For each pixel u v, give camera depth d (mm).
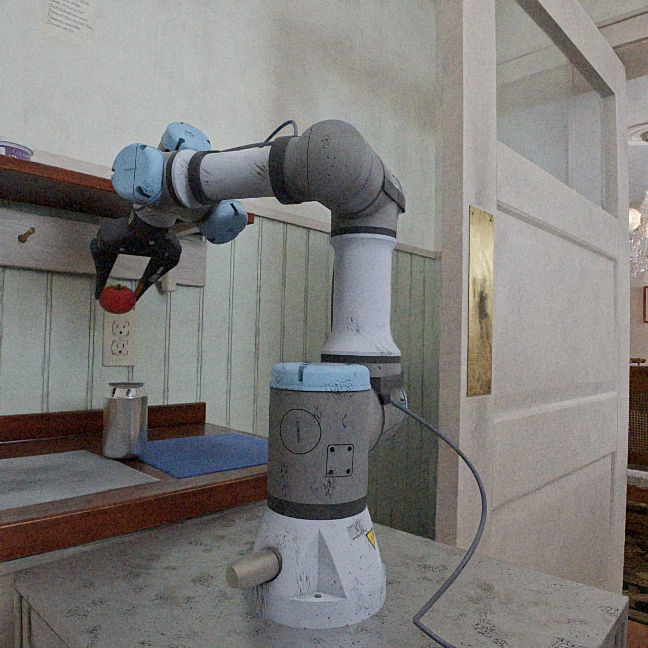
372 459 1615
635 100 2889
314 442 420
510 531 945
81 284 981
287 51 1365
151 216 718
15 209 896
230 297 1233
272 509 440
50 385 939
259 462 783
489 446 876
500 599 448
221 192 531
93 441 903
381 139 1657
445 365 830
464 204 821
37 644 432
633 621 1984
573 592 460
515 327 957
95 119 998
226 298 1224
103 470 704
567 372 1147
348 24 1545
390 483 1682
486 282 866
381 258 556
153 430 1034
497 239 921
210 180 525
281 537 421
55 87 942
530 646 374
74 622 390
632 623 1969
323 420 421
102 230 742
